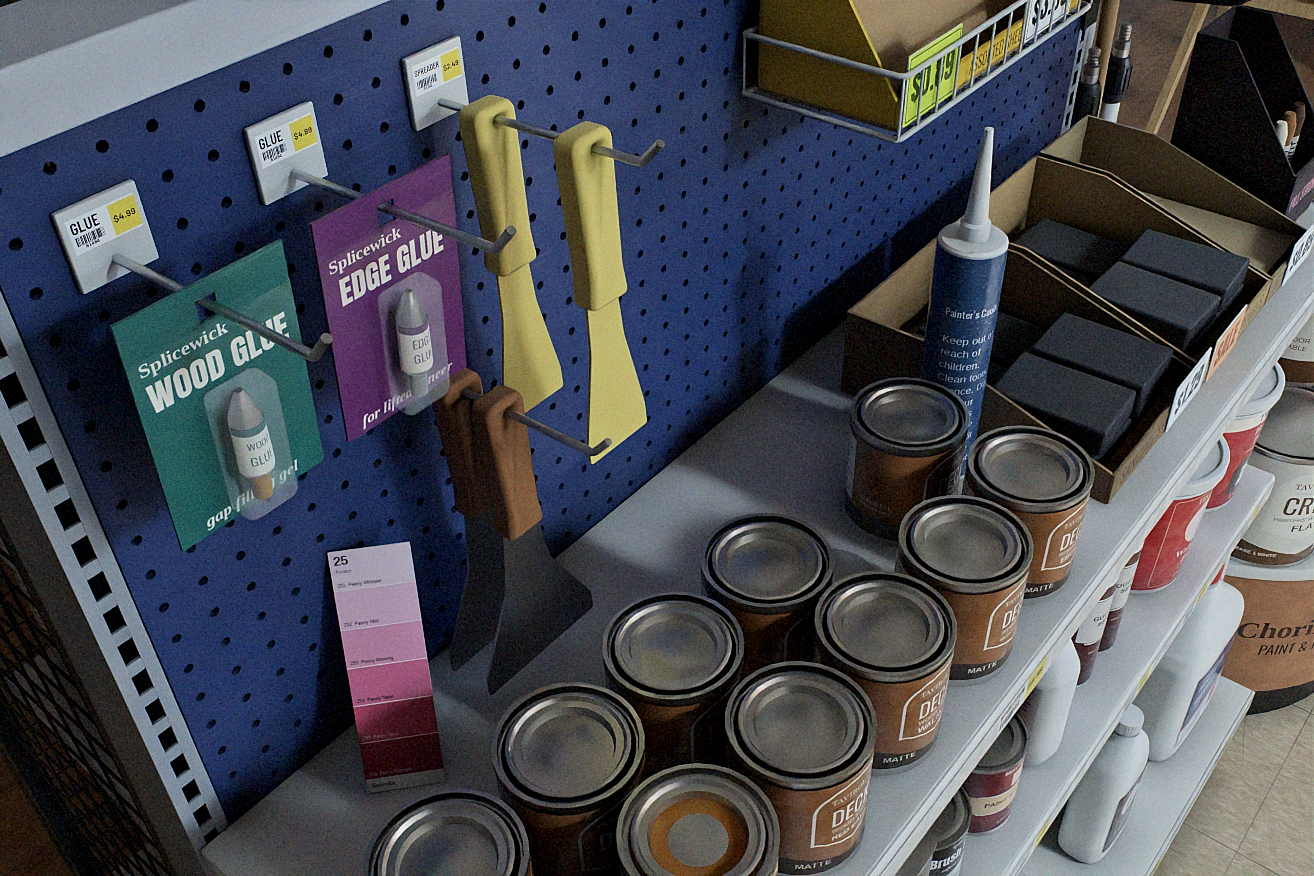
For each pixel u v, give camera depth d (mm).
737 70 919
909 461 922
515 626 817
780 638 821
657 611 804
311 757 844
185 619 709
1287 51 1285
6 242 544
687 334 1010
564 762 723
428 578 868
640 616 802
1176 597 1405
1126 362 1063
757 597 808
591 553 983
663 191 906
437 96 697
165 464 569
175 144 588
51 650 1083
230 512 617
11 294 555
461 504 791
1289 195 1266
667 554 979
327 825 802
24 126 527
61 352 584
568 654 905
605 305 691
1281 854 1756
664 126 877
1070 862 1557
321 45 630
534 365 783
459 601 907
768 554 847
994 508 867
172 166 592
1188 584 1419
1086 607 944
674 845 680
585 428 946
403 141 696
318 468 744
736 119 942
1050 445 917
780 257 1076
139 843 990
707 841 681
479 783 823
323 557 777
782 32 887
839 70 872
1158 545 1355
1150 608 1394
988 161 873
